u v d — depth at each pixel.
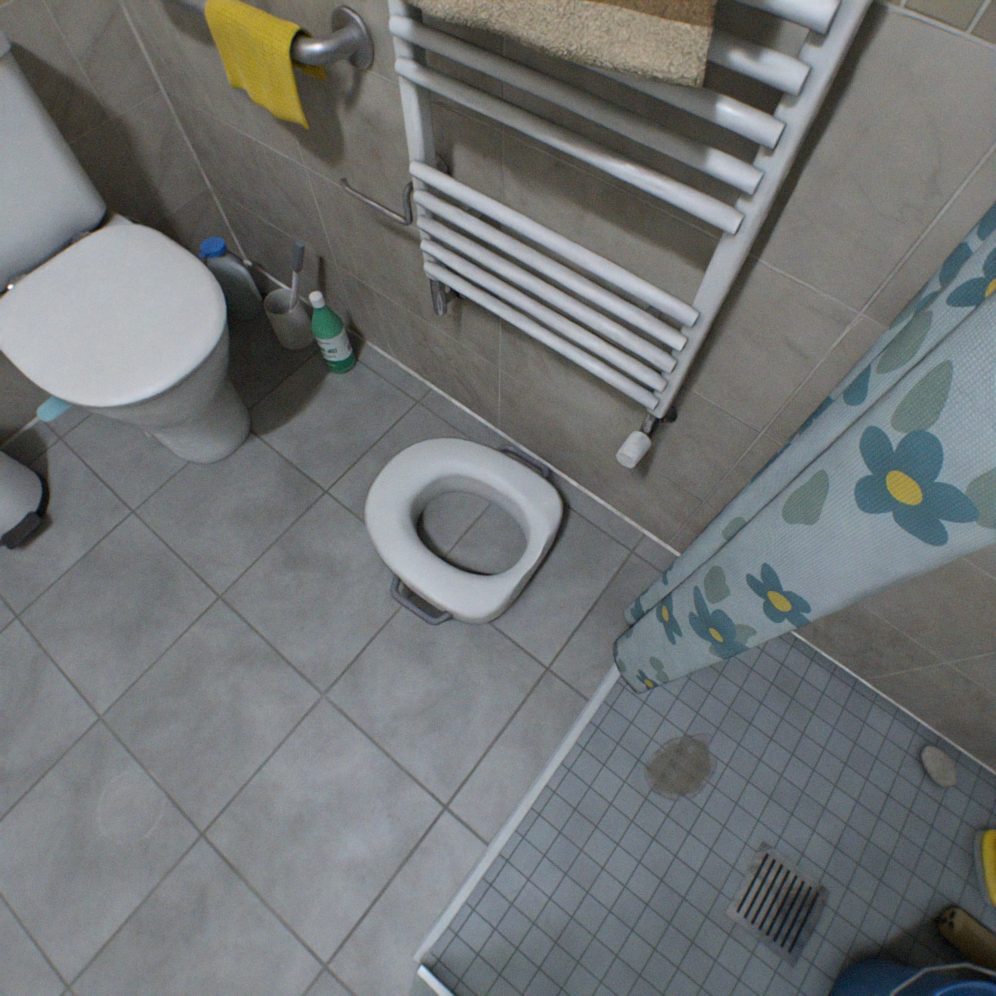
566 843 1.005
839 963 0.922
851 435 0.359
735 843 1.007
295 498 1.304
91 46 1.029
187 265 1.008
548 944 0.936
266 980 0.905
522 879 0.979
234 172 1.267
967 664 0.879
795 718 1.105
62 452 1.348
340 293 1.391
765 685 1.133
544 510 1.176
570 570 1.239
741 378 0.759
